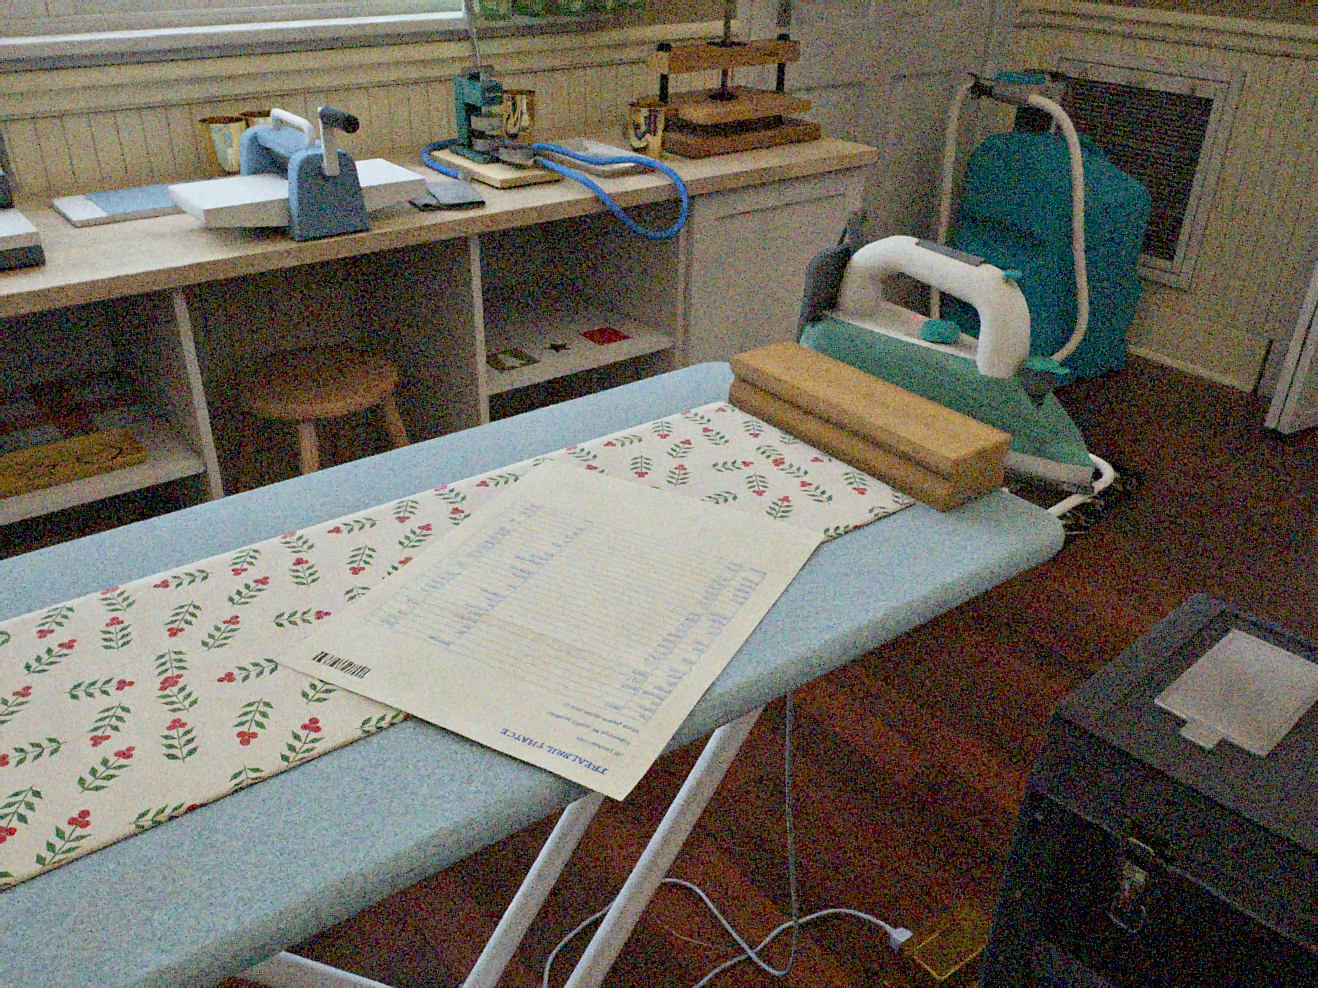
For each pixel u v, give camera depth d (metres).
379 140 2.304
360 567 0.700
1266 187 3.027
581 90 2.544
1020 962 0.936
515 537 0.734
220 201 1.678
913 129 3.274
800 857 1.659
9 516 1.657
